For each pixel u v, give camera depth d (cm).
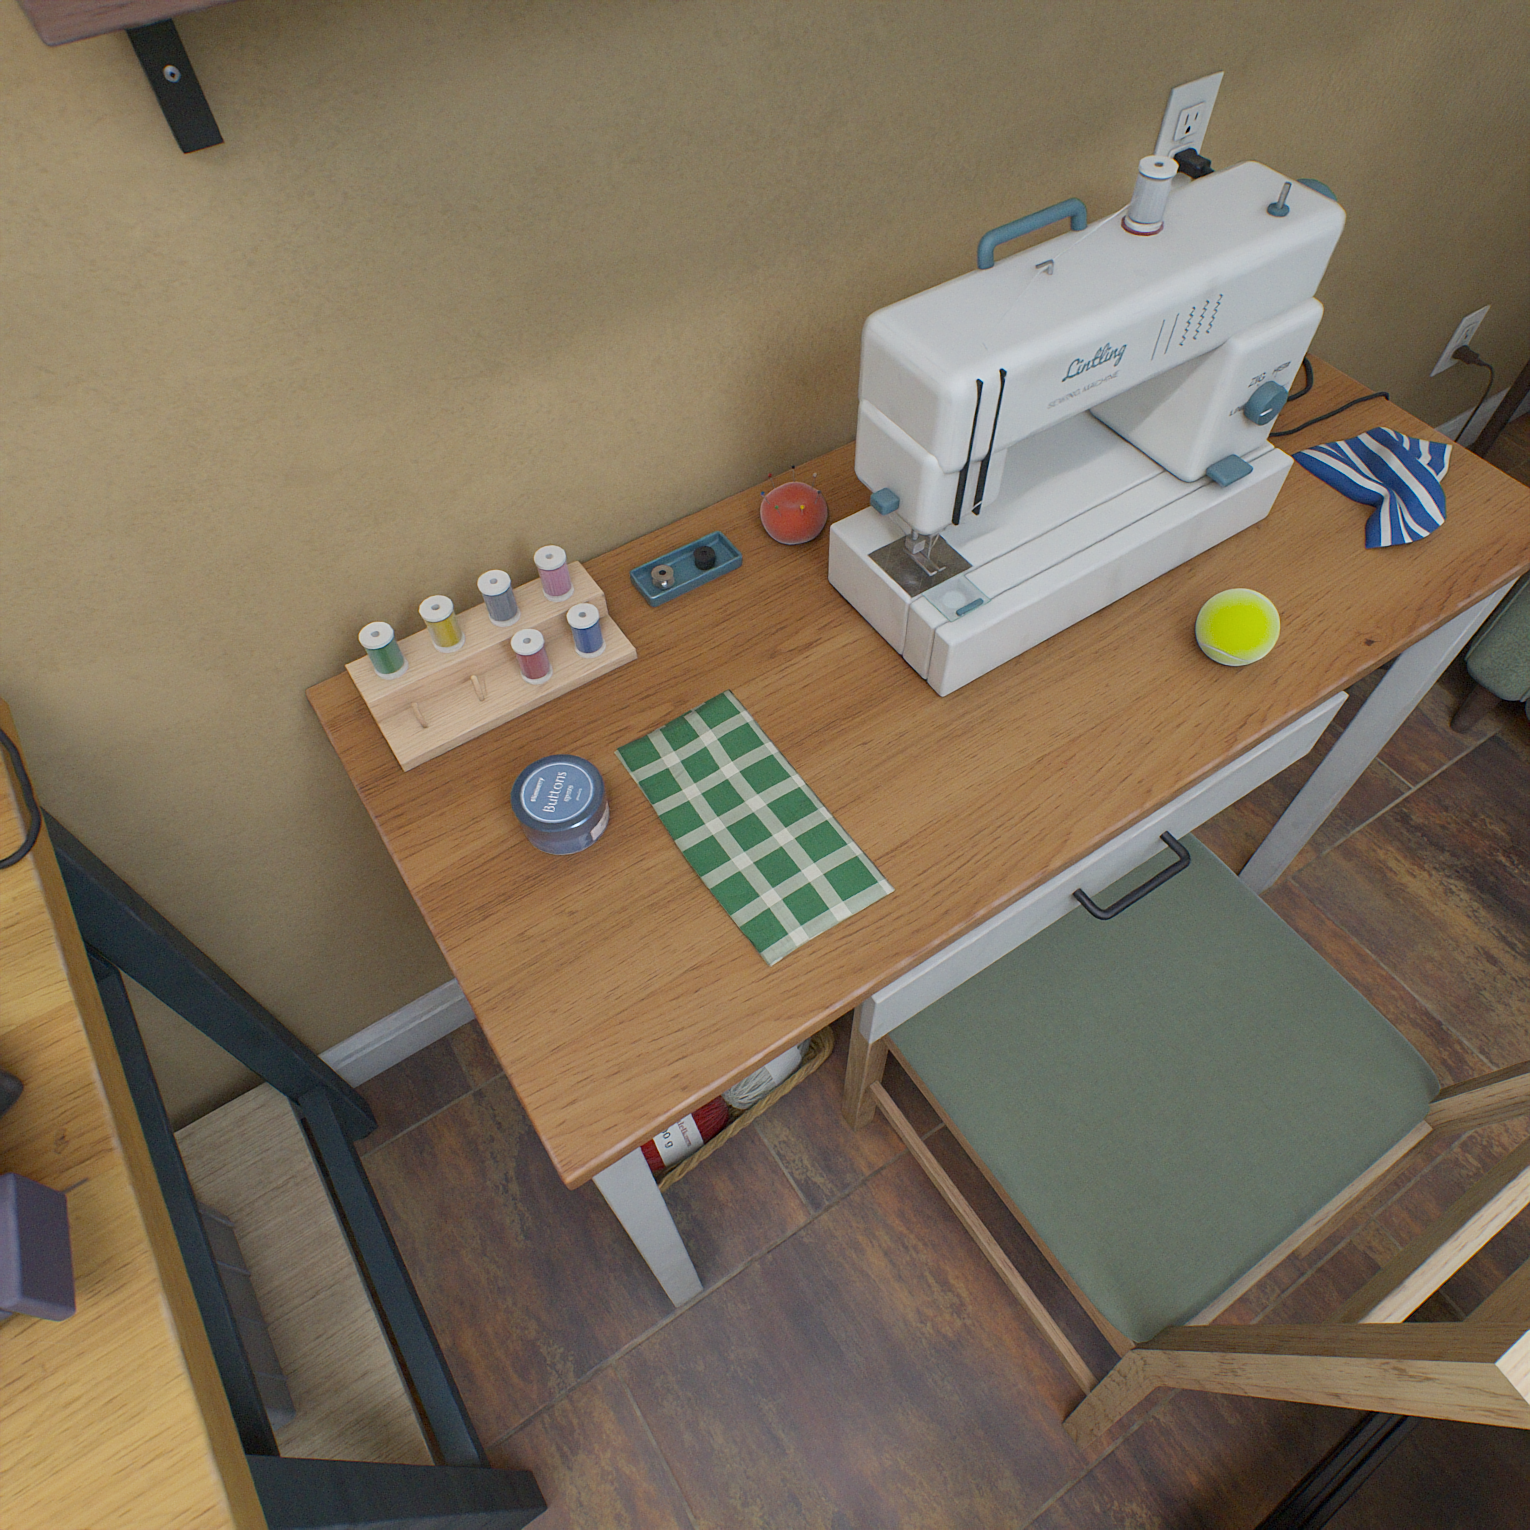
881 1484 121.2
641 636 95.1
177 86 58.6
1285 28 105.8
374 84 64.9
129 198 62.0
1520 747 177.2
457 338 79.7
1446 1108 97.7
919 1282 132.9
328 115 64.7
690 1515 119.9
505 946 78.1
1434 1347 54.2
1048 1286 132.4
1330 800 139.3
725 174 82.6
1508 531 100.7
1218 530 97.4
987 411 71.9
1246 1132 97.0
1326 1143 96.6
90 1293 51.7
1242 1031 102.1
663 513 105.0
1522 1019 150.7
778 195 86.6
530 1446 123.9
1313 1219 96.3
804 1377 127.3
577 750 88.1
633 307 86.4
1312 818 143.7
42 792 87.4
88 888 85.2
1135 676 91.5
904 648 91.3
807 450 110.3
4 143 57.1
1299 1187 94.9
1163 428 92.4
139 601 80.3
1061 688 90.9
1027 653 93.2
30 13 38.0
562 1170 69.1
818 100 82.5
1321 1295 131.3
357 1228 118.0
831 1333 129.9
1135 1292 90.4
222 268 67.4
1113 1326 93.0
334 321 73.7
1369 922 159.6
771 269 91.4
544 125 72.3
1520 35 129.4
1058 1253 93.0
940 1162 141.0
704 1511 120.0
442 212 72.6
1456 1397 52.7
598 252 81.2
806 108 82.5
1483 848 166.5
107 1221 53.6
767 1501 120.5
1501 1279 131.9
